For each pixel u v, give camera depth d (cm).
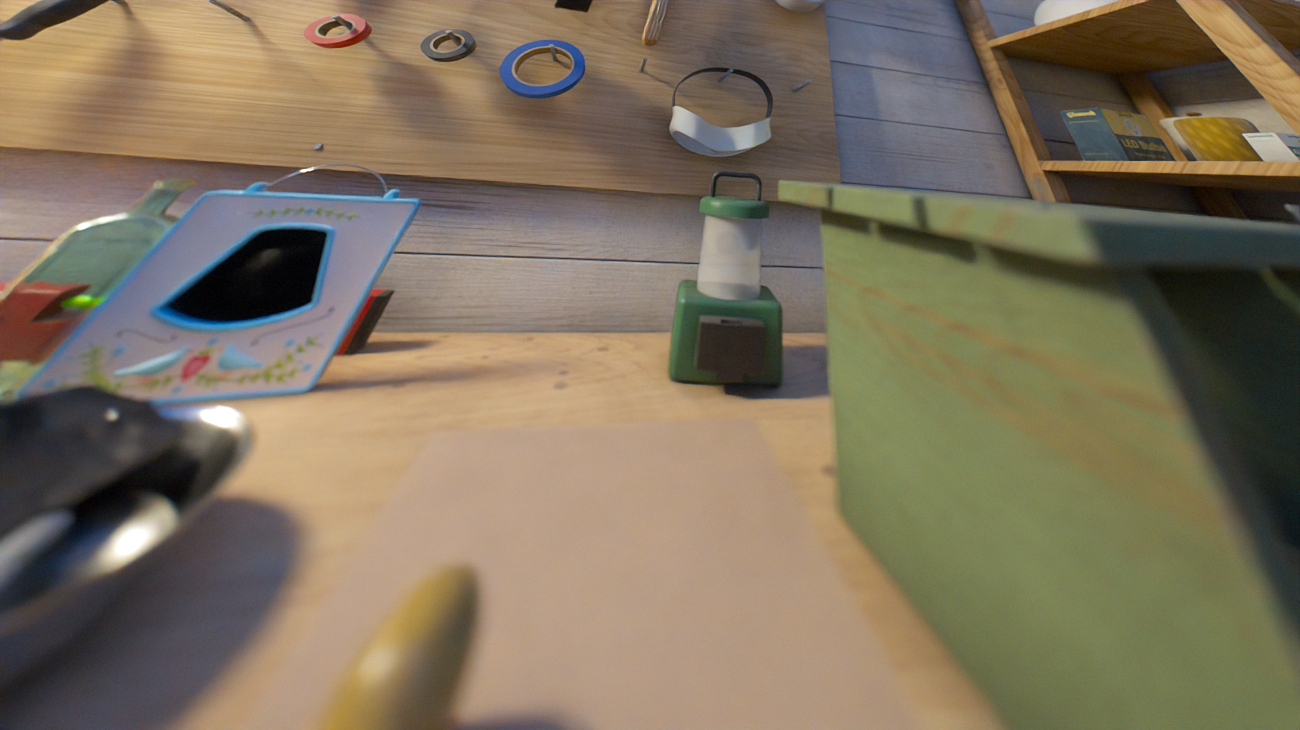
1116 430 13.3
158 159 41.3
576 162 49.7
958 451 17.3
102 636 13.8
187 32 47.8
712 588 17.1
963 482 16.7
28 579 14.5
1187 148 70.8
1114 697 11.6
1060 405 14.8
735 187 52.8
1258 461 23.5
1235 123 52.7
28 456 17.3
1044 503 14.3
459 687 11.4
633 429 26.7
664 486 22.2
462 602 12.6
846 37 78.8
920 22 87.8
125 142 40.1
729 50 66.9
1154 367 13.1
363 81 49.3
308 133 44.5
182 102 43.3
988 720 13.6
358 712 10.4
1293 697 9.4
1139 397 13.1
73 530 16.3
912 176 62.8
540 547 18.2
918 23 87.4
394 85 49.9
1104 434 13.6
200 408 20.7
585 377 32.6
